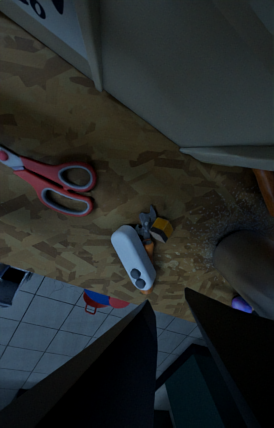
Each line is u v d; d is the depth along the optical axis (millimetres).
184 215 260
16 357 1351
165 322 1479
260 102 69
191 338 1635
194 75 77
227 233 287
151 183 232
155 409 1835
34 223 228
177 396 1499
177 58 74
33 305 1177
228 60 60
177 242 278
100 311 1302
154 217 240
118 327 58
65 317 1269
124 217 245
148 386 55
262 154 95
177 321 1500
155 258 283
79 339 1387
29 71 168
